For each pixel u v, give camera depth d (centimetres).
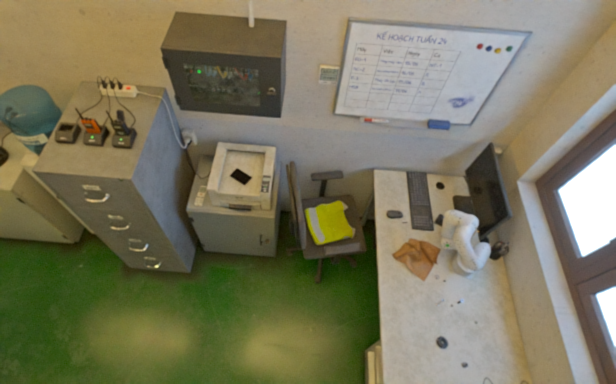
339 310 272.4
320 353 256.3
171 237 233.1
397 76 183.6
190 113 219.8
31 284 273.8
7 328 257.1
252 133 231.2
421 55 172.2
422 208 232.5
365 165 251.1
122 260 269.9
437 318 198.3
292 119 217.6
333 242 250.8
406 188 241.9
